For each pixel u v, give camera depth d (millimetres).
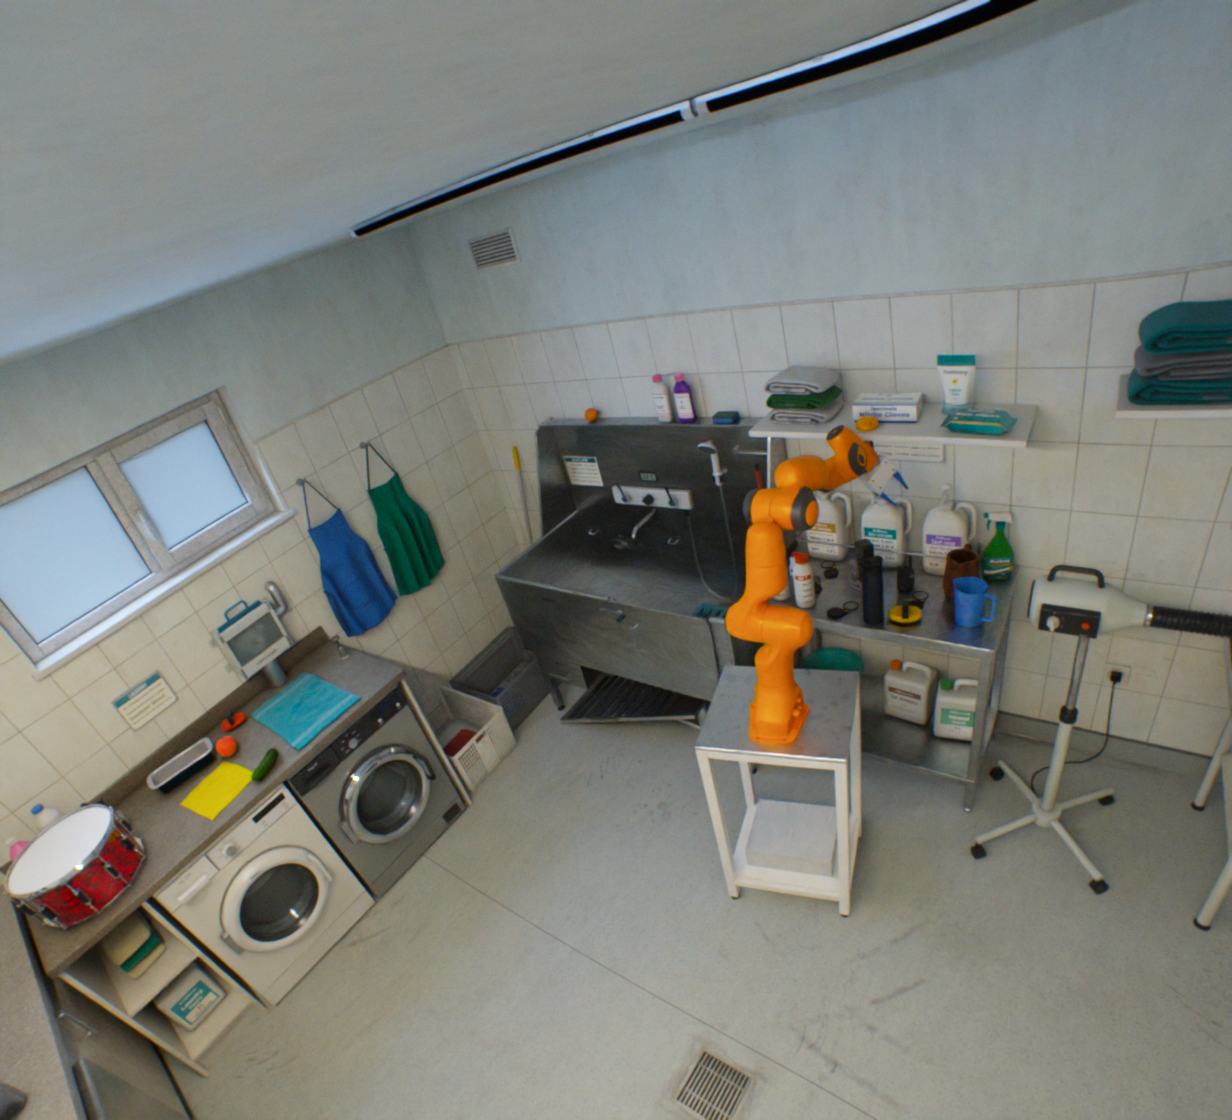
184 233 847
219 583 2758
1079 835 2237
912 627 2185
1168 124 1454
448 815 3140
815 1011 2027
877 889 2325
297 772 2486
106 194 508
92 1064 1639
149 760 2588
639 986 2271
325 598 3177
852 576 2518
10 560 2230
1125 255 1620
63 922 1971
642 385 2901
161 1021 2342
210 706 2794
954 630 2112
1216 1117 1571
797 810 2443
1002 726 2719
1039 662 2449
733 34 665
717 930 2378
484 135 920
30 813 2280
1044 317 1815
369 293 3085
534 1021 2251
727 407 2706
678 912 2487
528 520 3790
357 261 3003
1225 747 2005
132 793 2536
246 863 2364
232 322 2615
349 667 2921
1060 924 2011
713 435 2804
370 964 2609
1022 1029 1804
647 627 2728
